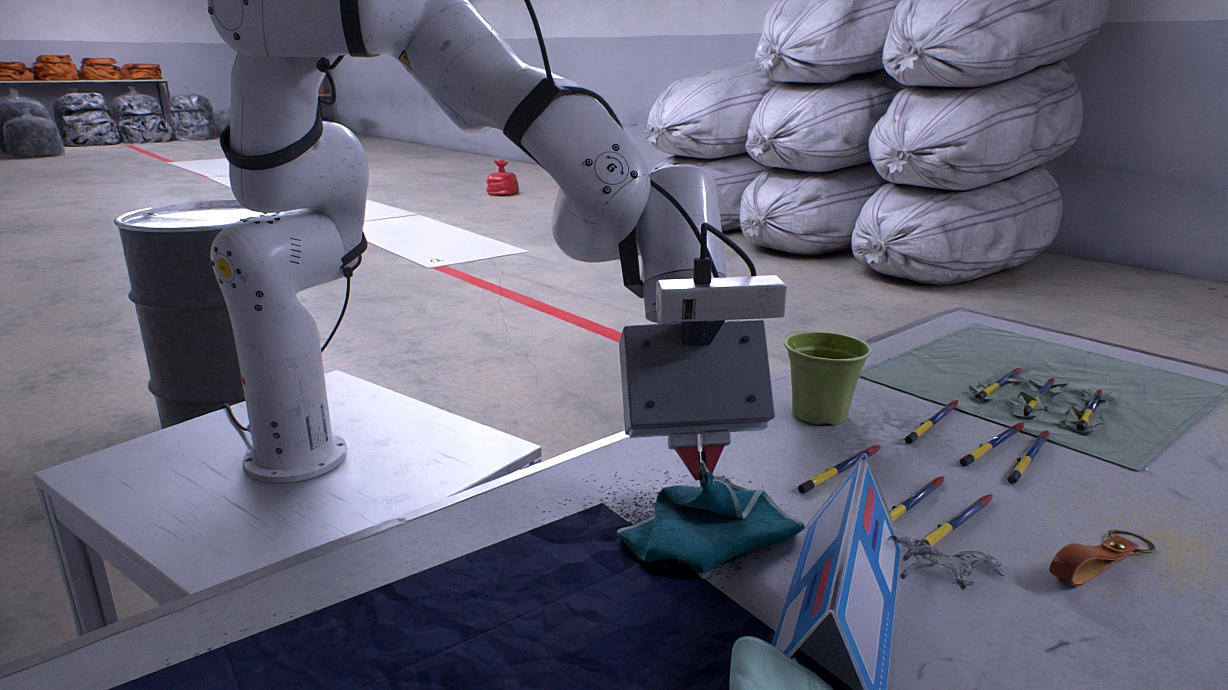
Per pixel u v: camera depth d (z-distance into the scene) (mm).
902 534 676
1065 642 549
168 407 2402
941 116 4017
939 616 576
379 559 637
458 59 677
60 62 11565
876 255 4233
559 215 683
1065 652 542
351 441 1068
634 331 662
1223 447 832
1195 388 978
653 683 511
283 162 833
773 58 4592
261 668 521
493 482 753
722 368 660
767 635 554
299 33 662
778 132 4722
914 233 4163
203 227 2197
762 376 661
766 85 5439
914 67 4030
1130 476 773
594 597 592
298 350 934
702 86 5351
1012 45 3858
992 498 723
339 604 582
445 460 1019
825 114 4647
